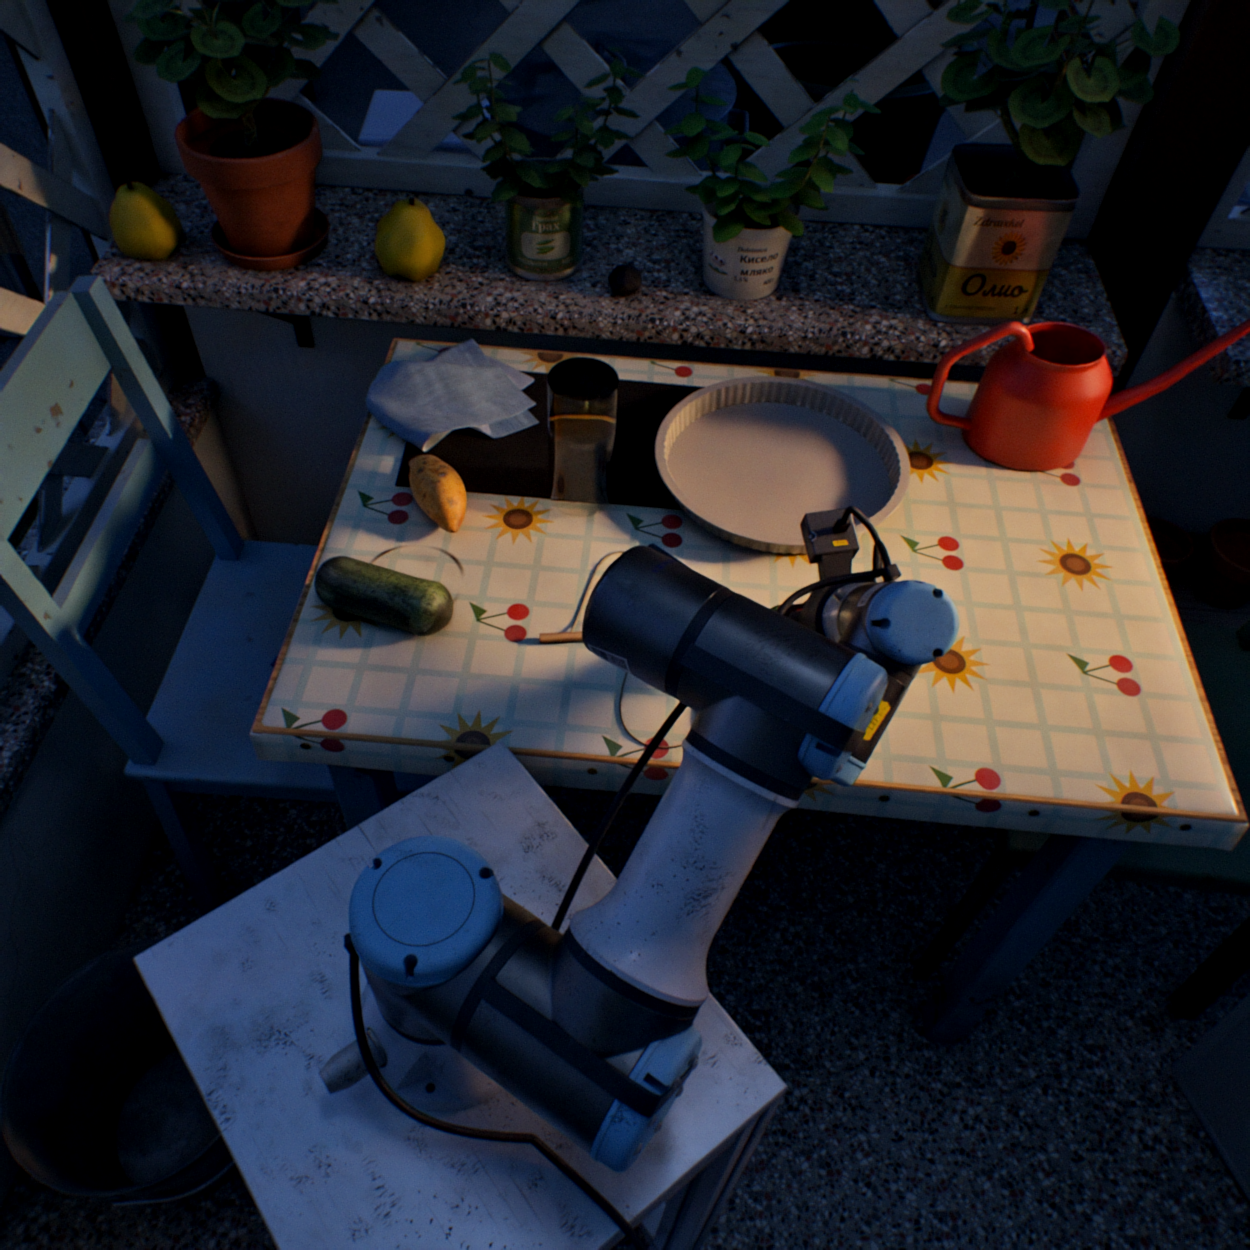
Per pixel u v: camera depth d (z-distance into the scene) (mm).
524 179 1267
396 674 1028
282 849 1716
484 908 628
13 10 1278
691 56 1360
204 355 1719
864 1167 1442
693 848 593
